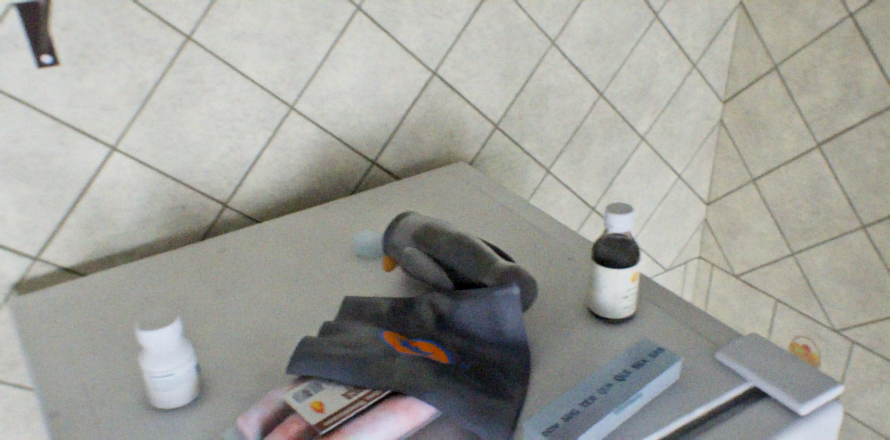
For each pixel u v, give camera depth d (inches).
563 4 50.67
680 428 29.83
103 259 41.00
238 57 40.45
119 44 37.26
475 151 51.63
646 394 30.93
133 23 37.22
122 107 38.45
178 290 37.91
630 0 53.71
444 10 45.97
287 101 42.88
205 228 43.32
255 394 31.55
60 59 36.25
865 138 55.09
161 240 42.24
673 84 59.63
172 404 30.79
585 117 56.03
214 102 40.72
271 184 44.39
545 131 54.39
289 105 43.09
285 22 41.05
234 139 42.11
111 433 30.09
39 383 32.65
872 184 55.68
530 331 34.42
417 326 34.73
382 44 44.63
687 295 72.71
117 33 37.04
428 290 37.28
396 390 28.75
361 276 38.46
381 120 46.64
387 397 28.96
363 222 42.96
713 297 71.22
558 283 37.49
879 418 61.20
